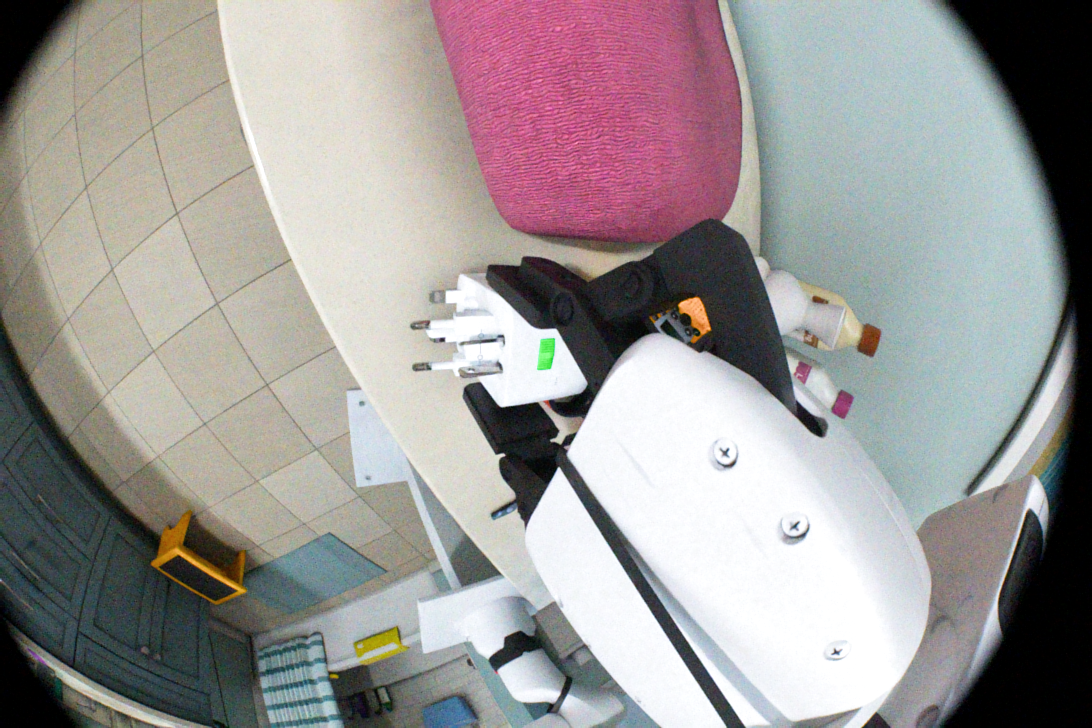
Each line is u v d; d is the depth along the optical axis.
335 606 1.384
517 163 0.104
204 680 0.415
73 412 0.409
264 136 0.096
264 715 0.696
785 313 0.223
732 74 0.179
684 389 0.051
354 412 1.029
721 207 0.152
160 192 0.459
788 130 0.225
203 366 0.715
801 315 0.216
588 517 0.073
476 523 0.269
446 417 0.207
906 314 0.179
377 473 1.169
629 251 0.226
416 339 0.177
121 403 0.554
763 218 0.327
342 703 1.215
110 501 0.543
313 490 1.068
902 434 0.209
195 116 0.424
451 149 0.142
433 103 0.126
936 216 0.099
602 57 0.069
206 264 0.627
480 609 0.553
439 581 1.454
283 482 0.991
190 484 0.780
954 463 0.117
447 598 0.484
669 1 0.059
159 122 0.358
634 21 0.061
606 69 0.071
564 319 0.089
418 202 0.147
